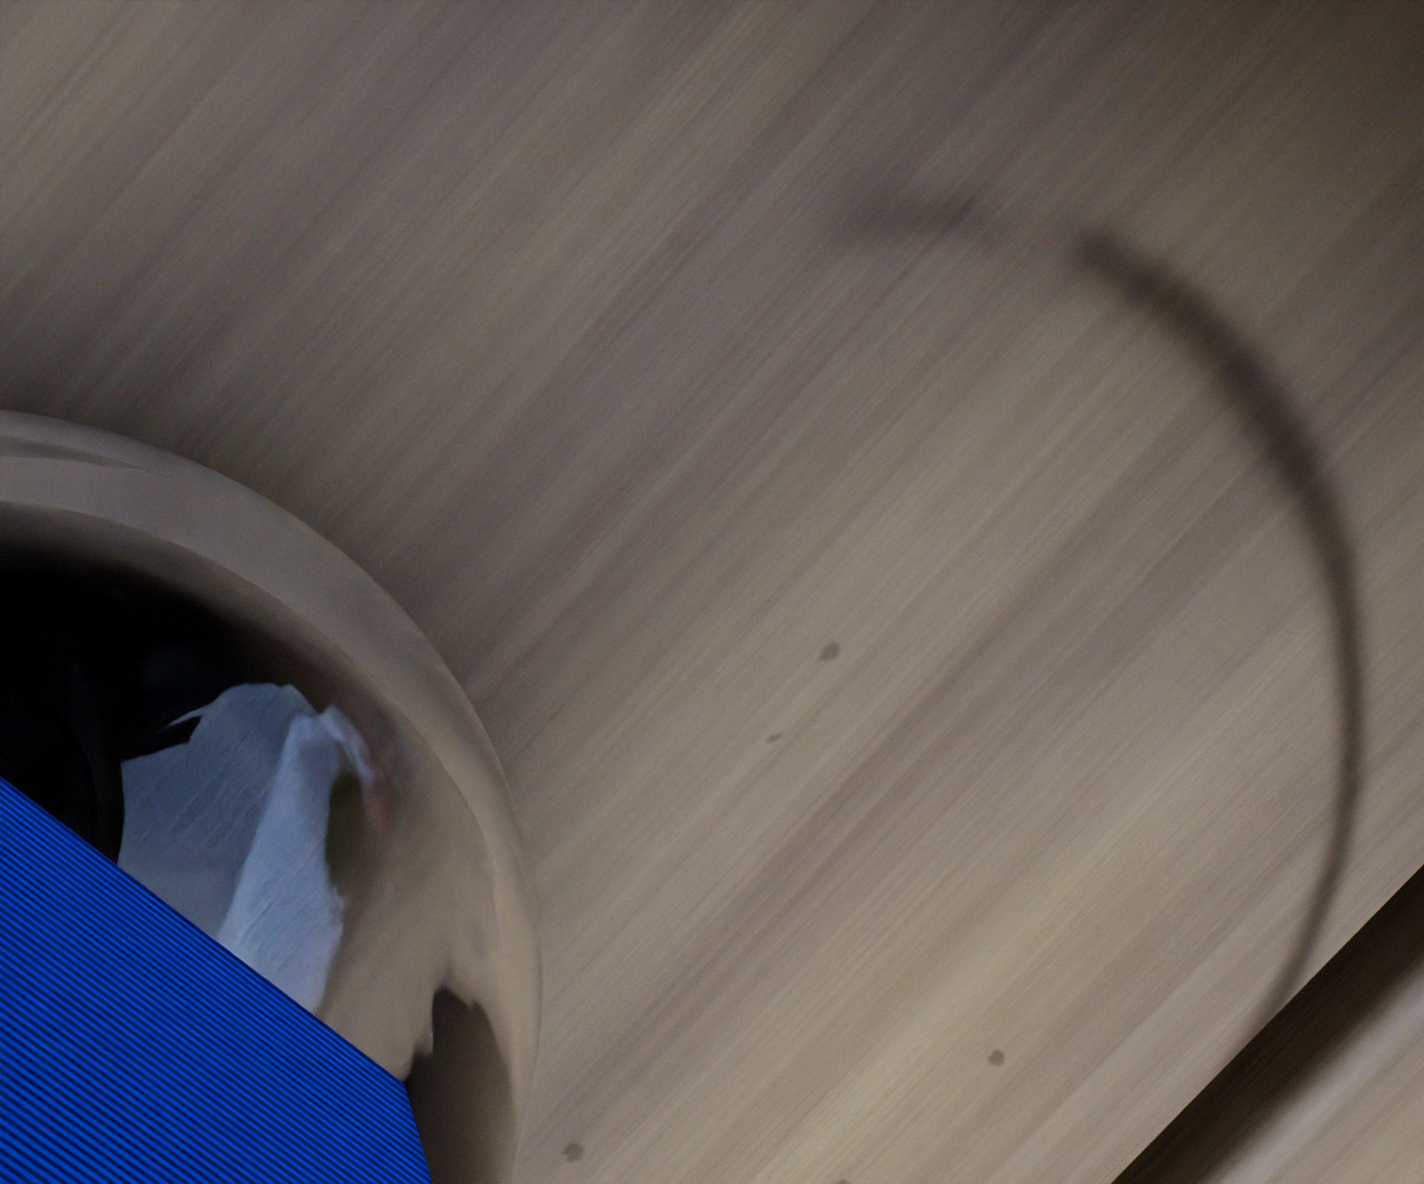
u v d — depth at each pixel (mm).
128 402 131
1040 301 145
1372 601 162
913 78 137
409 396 135
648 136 133
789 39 133
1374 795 169
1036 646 155
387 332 134
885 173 138
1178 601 157
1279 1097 183
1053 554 153
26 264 126
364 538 138
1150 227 145
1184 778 164
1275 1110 183
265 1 124
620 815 151
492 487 139
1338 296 151
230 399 132
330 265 131
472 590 142
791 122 135
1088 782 161
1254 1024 175
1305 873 170
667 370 140
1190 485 154
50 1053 52
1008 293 144
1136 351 148
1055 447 150
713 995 159
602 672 147
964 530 150
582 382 138
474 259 133
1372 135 147
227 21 124
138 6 122
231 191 128
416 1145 64
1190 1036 174
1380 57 145
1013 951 165
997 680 156
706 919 157
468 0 127
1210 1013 173
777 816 155
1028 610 154
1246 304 149
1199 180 145
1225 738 163
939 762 157
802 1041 163
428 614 141
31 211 125
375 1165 61
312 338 132
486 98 130
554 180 133
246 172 128
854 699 153
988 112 139
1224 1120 184
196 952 63
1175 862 166
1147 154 143
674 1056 160
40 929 57
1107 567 154
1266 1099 183
